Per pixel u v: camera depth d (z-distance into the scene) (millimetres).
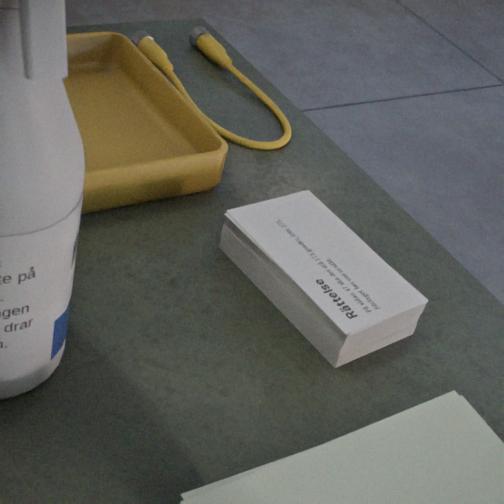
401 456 391
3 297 353
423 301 487
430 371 485
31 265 350
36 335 379
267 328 477
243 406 432
